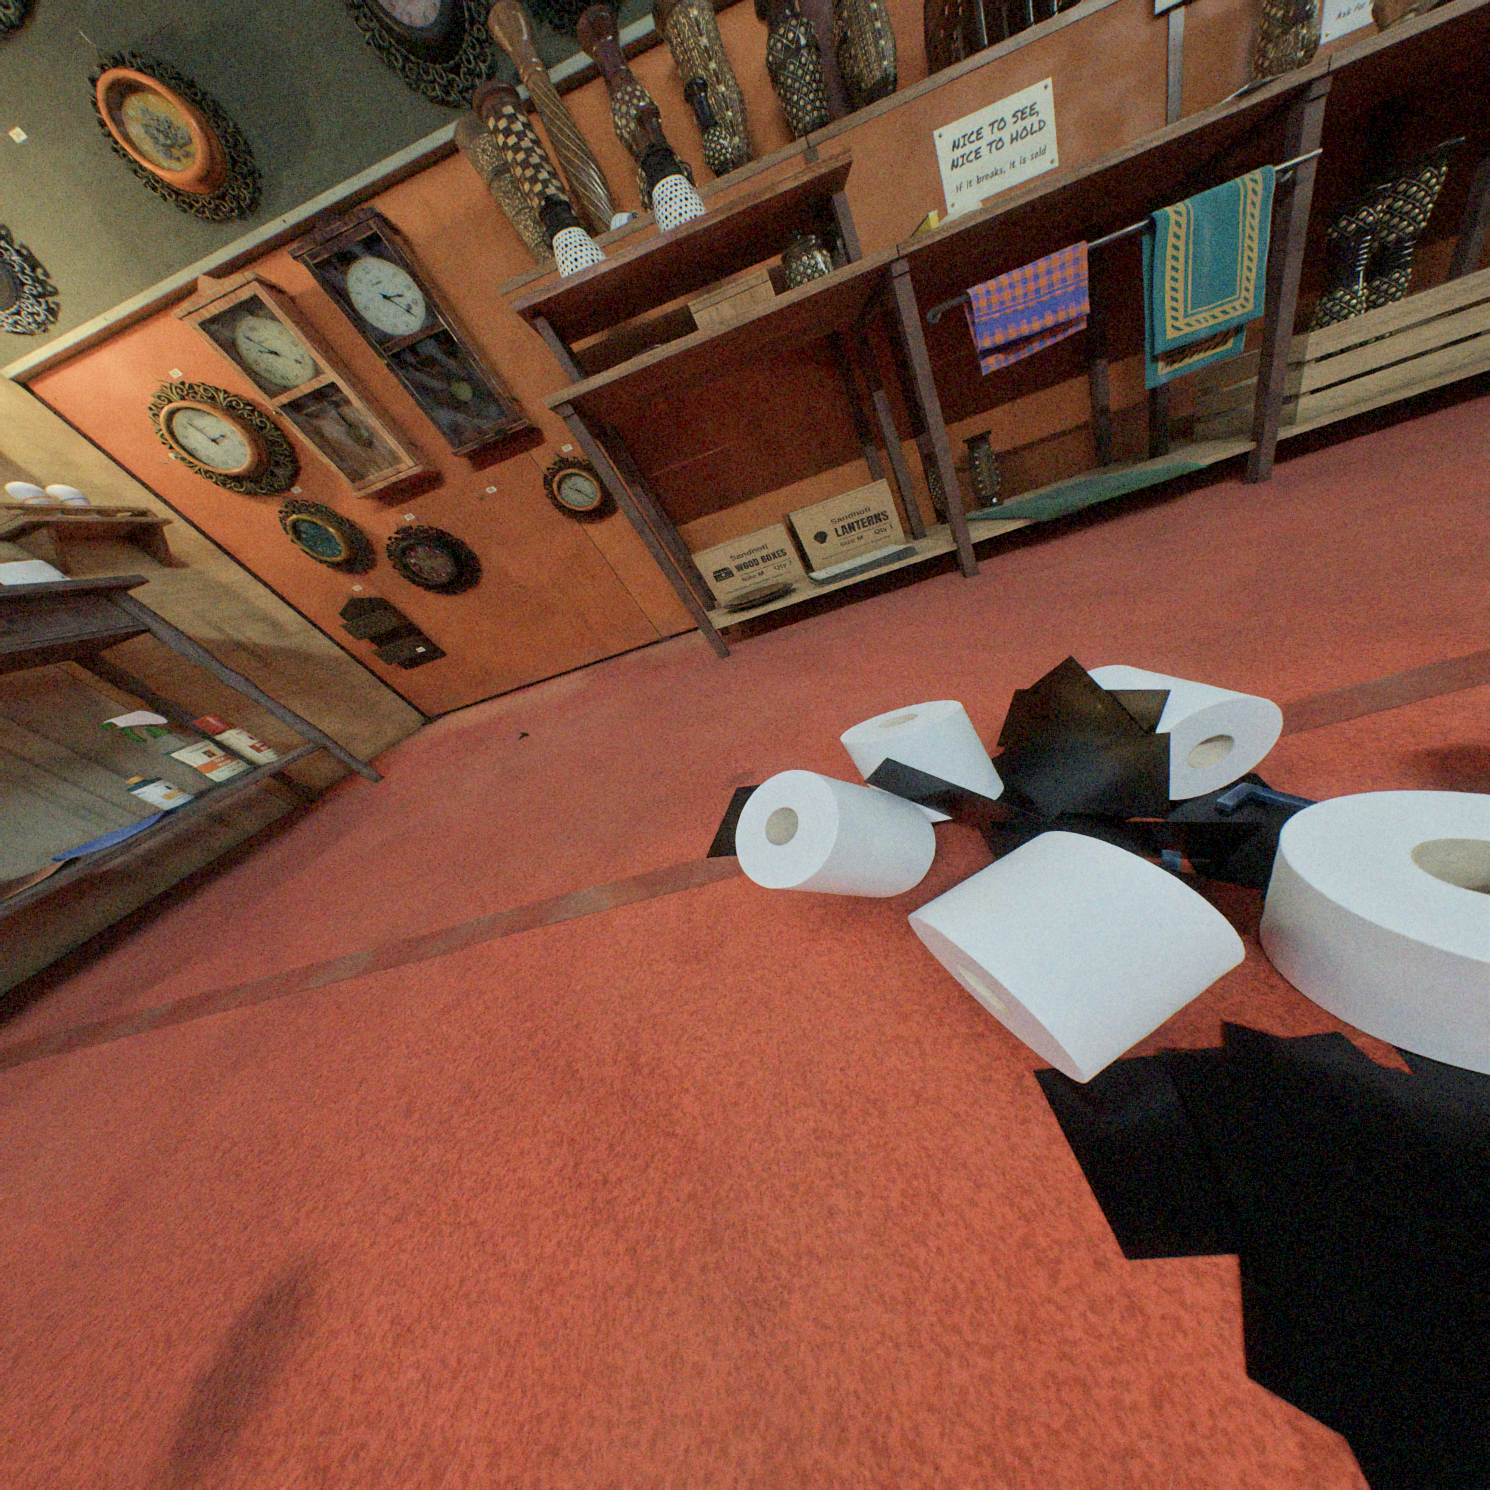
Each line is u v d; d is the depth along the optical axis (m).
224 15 1.000
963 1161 0.243
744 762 0.730
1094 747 0.384
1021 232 0.974
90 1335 0.305
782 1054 0.320
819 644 1.172
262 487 1.513
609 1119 0.320
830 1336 0.207
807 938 0.398
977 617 0.970
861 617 1.271
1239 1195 0.201
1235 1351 0.173
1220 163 0.943
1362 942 0.203
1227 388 1.332
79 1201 0.403
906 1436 0.180
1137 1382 0.174
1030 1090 0.260
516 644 1.915
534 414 1.460
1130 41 0.927
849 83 1.047
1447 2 0.806
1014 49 0.923
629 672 1.629
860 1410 0.188
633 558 1.738
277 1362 0.262
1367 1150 0.200
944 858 0.427
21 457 1.263
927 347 1.419
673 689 1.244
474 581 1.731
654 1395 0.208
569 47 1.051
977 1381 0.185
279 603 1.724
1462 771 0.341
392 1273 0.281
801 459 1.578
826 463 1.589
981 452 1.470
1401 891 0.199
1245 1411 0.163
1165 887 0.237
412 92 1.074
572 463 1.545
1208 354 0.993
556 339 0.964
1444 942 0.179
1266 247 0.870
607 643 1.936
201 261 1.199
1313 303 1.412
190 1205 0.365
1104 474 1.437
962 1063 0.282
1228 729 0.356
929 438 1.083
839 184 0.877
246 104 1.070
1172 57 0.940
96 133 1.082
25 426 1.303
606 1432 0.204
